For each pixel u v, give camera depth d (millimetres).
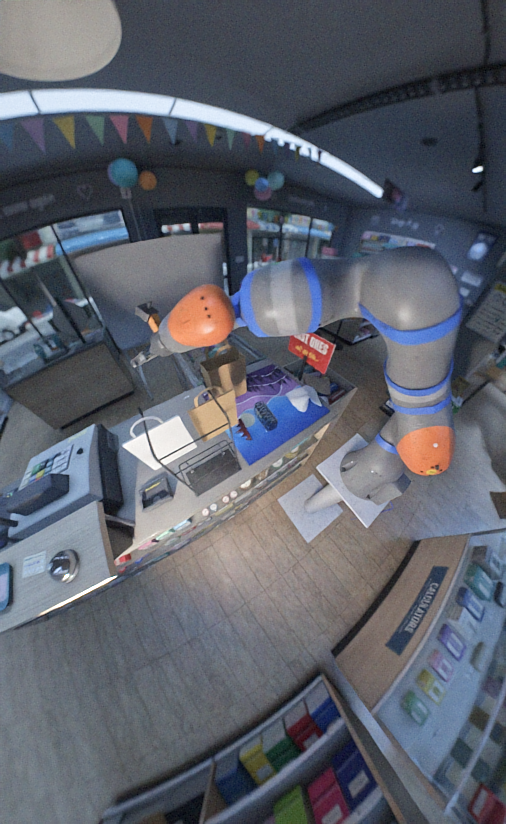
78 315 1322
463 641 387
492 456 1597
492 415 2097
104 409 2078
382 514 1317
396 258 161
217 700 552
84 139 703
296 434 814
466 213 1711
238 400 950
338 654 675
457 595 523
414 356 212
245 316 300
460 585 552
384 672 423
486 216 1472
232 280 3680
